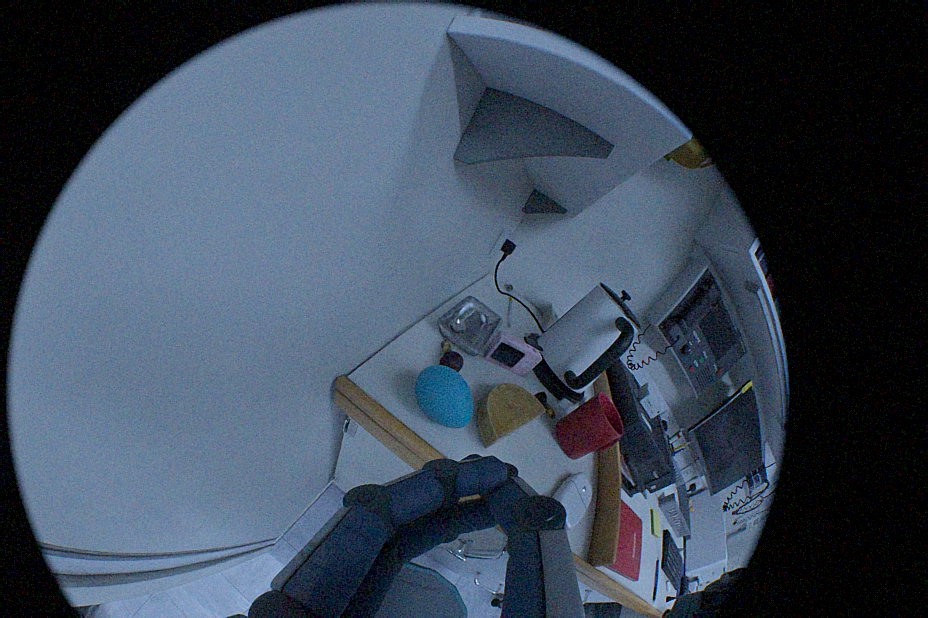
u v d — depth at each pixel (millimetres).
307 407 236
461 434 269
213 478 146
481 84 53
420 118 68
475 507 78
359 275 156
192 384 87
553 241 488
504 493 68
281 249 86
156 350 59
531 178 283
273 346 130
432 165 111
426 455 225
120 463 55
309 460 381
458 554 386
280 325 124
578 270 490
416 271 231
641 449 324
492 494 73
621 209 290
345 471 564
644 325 423
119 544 54
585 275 484
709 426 246
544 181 248
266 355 129
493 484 71
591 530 238
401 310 279
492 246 448
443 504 72
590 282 486
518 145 84
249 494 233
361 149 70
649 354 449
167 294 51
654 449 297
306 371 187
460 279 421
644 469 332
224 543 242
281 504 407
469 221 239
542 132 67
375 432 257
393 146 79
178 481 106
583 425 274
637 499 316
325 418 311
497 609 682
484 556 308
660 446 305
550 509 51
